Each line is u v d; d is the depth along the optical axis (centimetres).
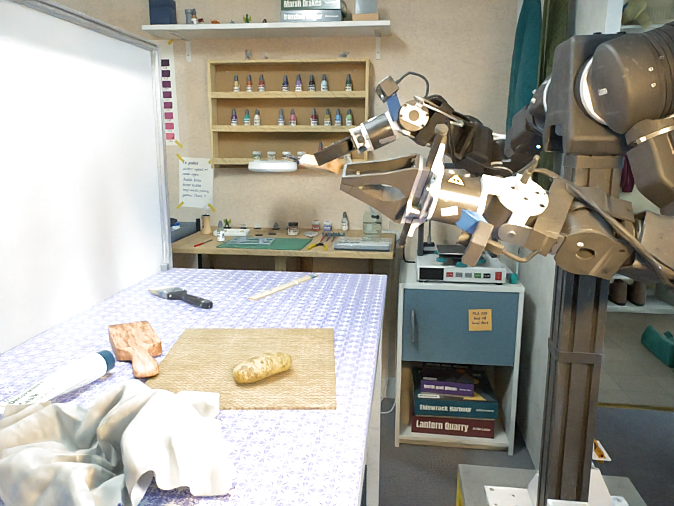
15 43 99.5
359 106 226.2
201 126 236.6
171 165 241.6
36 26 105.0
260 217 241.1
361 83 224.4
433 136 108.3
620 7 136.9
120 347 94.7
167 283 146.6
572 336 84.8
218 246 196.1
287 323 114.8
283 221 240.1
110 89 131.2
